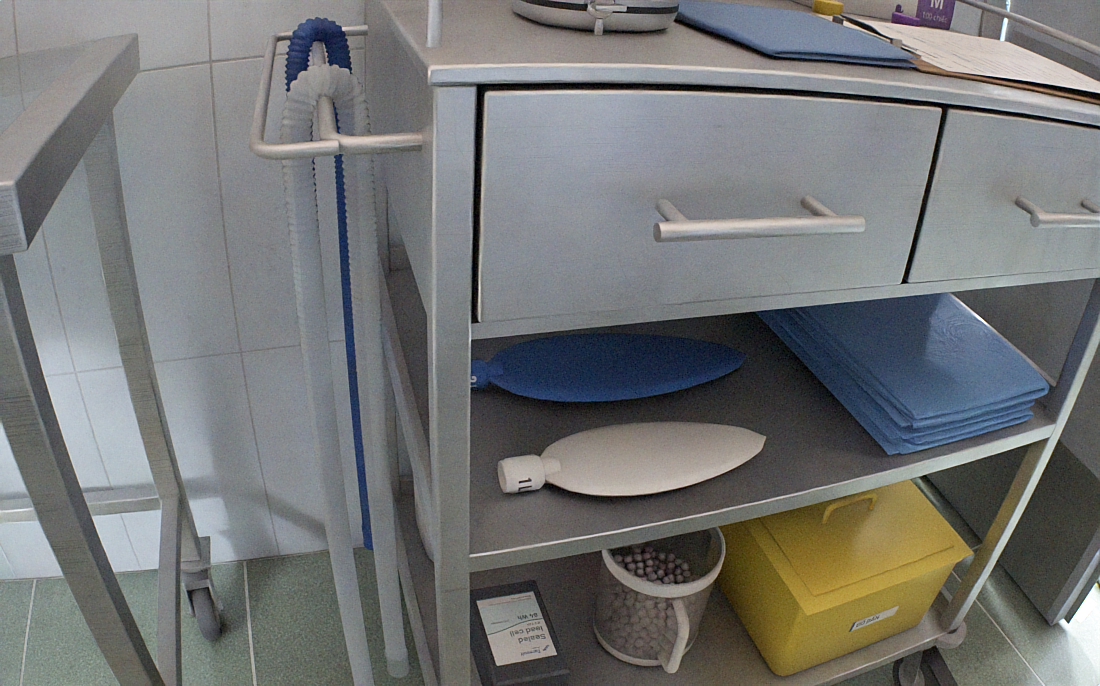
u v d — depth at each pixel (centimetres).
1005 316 127.5
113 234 79.8
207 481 115.4
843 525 97.0
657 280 52.5
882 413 76.5
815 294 58.1
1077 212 62.3
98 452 106.6
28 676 97.0
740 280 54.5
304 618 116.7
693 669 95.6
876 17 83.6
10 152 41.1
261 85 58.5
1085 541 108.9
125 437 106.9
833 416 79.8
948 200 56.5
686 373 82.6
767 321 93.9
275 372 109.8
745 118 48.0
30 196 39.9
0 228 37.9
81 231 90.1
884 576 89.6
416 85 48.8
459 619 65.2
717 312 56.3
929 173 55.6
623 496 68.5
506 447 73.2
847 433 77.4
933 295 93.5
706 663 96.5
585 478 67.2
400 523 115.4
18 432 46.7
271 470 118.0
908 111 51.1
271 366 109.1
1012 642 114.7
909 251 57.9
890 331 85.3
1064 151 57.9
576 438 72.3
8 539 108.4
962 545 93.9
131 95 84.1
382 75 68.4
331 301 107.1
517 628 89.6
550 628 89.9
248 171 94.2
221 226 96.6
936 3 84.7
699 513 67.0
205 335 103.4
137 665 61.2
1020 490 86.1
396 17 54.6
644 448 71.3
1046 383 77.7
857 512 99.1
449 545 60.2
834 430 77.8
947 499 145.8
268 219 98.3
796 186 51.7
